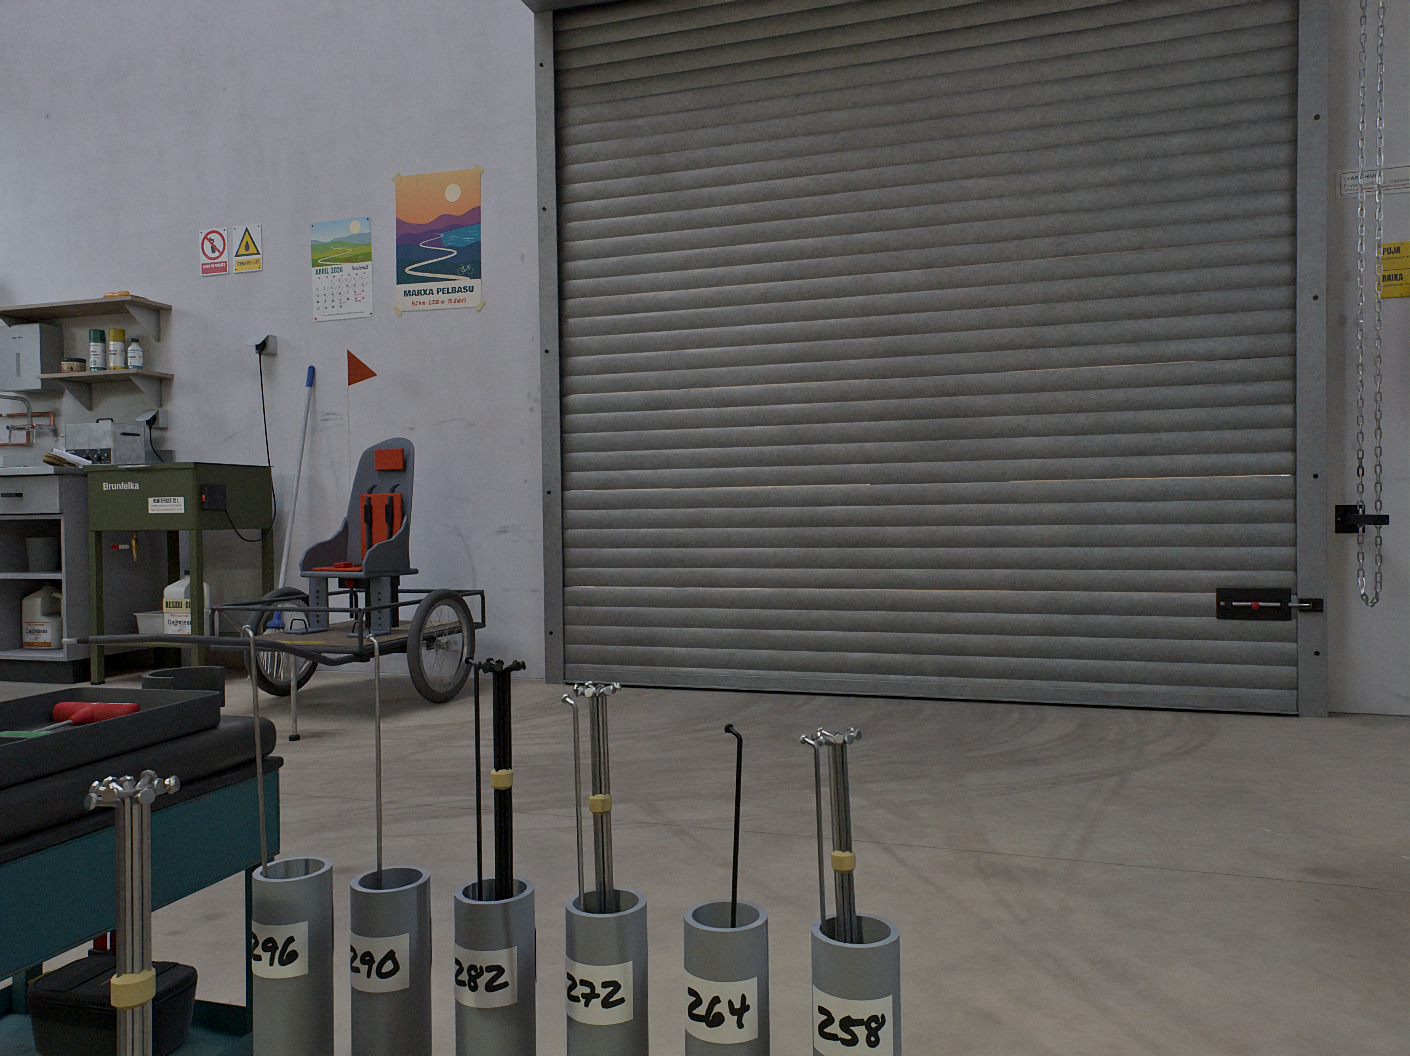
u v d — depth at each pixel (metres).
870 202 3.670
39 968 1.237
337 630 3.773
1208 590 3.338
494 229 4.180
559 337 4.045
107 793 0.234
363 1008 0.421
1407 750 2.791
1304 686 3.238
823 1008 0.365
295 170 4.465
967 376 3.563
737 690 3.798
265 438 4.538
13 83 4.930
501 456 4.188
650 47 3.933
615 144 3.973
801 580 3.740
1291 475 3.265
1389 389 3.241
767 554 3.777
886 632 3.648
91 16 4.782
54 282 4.881
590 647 3.993
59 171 4.858
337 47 4.389
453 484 4.258
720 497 3.829
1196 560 3.344
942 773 2.579
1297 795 2.362
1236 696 3.302
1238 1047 1.269
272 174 4.501
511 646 4.189
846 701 3.570
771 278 3.787
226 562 4.613
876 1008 0.359
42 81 4.877
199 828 1.033
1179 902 1.728
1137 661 3.400
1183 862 1.922
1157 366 3.381
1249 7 3.310
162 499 4.064
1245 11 3.313
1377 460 3.010
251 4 4.516
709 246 3.861
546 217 4.001
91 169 4.801
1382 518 2.983
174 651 4.553
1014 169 3.524
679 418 3.882
